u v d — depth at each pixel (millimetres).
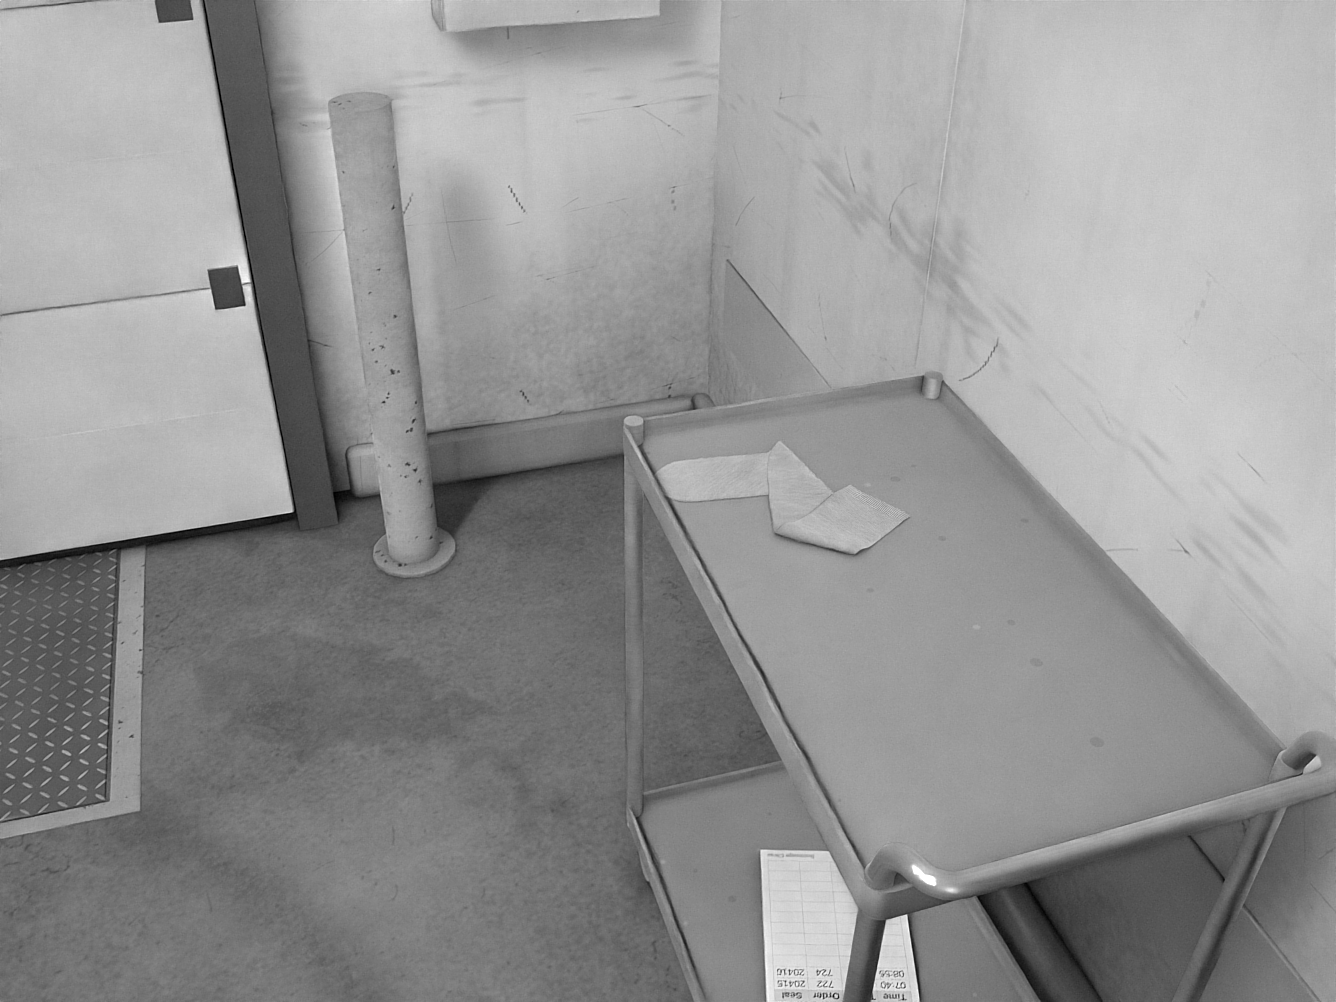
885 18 1960
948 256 1900
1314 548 1274
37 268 2403
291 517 2888
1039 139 1621
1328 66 1151
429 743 2359
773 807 2054
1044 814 1148
